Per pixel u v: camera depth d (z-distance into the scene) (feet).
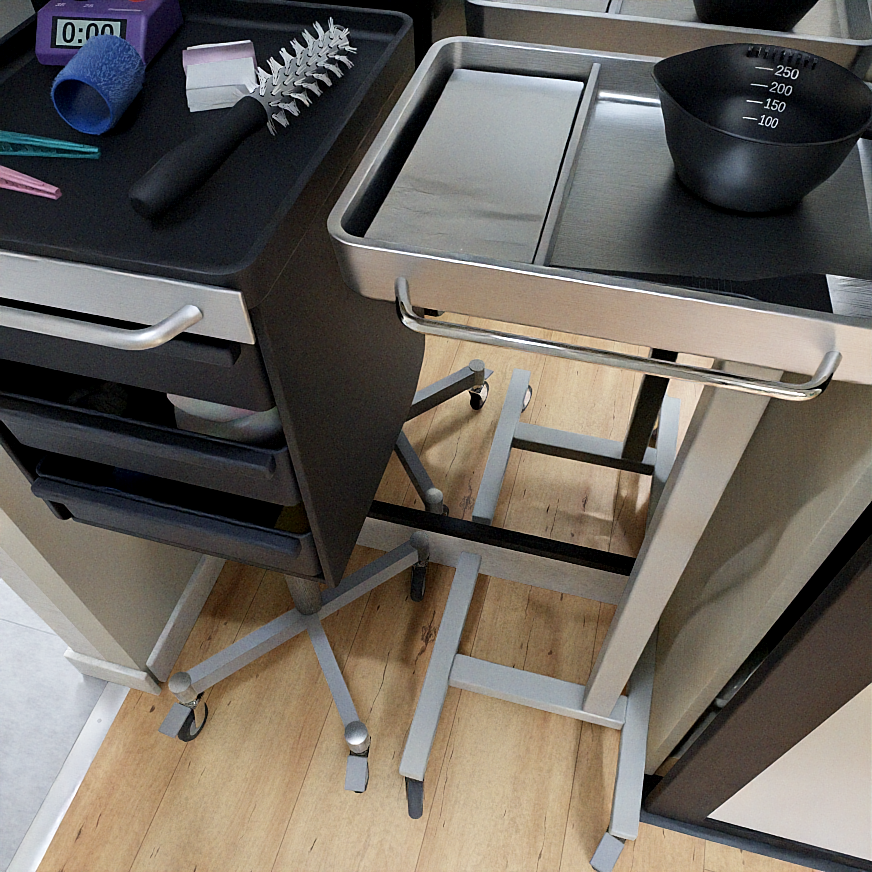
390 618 4.138
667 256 1.504
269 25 2.023
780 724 2.355
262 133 1.690
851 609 1.760
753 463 2.653
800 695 2.166
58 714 3.835
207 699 3.874
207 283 1.309
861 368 1.304
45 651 4.048
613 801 3.200
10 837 3.479
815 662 1.997
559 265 1.492
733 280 1.456
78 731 3.781
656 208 1.604
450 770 3.640
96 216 1.506
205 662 3.537
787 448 2.272
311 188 1.481
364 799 3.564
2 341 1.739
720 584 2.775
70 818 3.528
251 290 1.339
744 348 1.340
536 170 1.628
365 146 1.771
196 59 1.822
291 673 3.954
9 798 3.586
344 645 4.046
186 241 1.449
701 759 2.771
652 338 1.382
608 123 1.822
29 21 1.940
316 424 1.828
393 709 3.828
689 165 1.537
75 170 1.613
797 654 1.989
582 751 3.684
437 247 1.460
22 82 1.868
